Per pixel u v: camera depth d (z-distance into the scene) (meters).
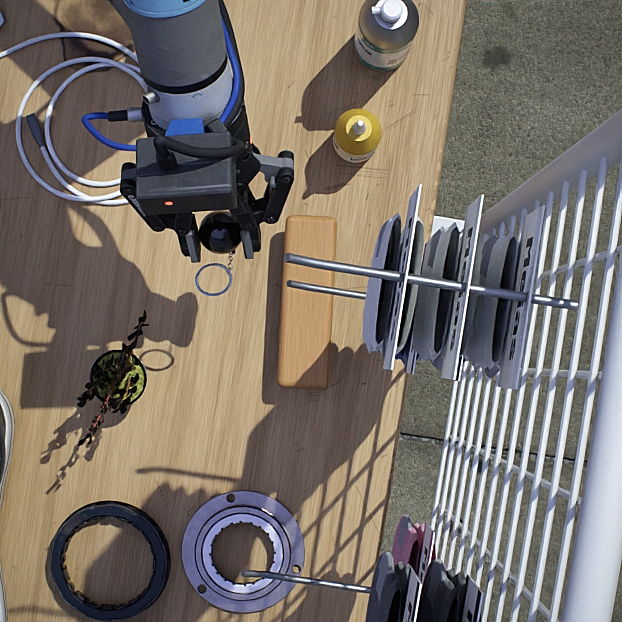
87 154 1.508
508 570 0.961
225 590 1.482
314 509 1.501
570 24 2.242
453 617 0.957
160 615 1.496
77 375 1.502
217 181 1.145
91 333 1.503
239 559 1.499
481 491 1.142
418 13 1.392
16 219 1.505
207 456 1.501
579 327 0.845
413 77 1.513
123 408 1.393
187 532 1.494
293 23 1.514
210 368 1.503
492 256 0.967
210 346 1.504
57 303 1.504
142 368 1.459
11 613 1.494
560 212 0.968
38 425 1.500
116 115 1.224
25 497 1.498
